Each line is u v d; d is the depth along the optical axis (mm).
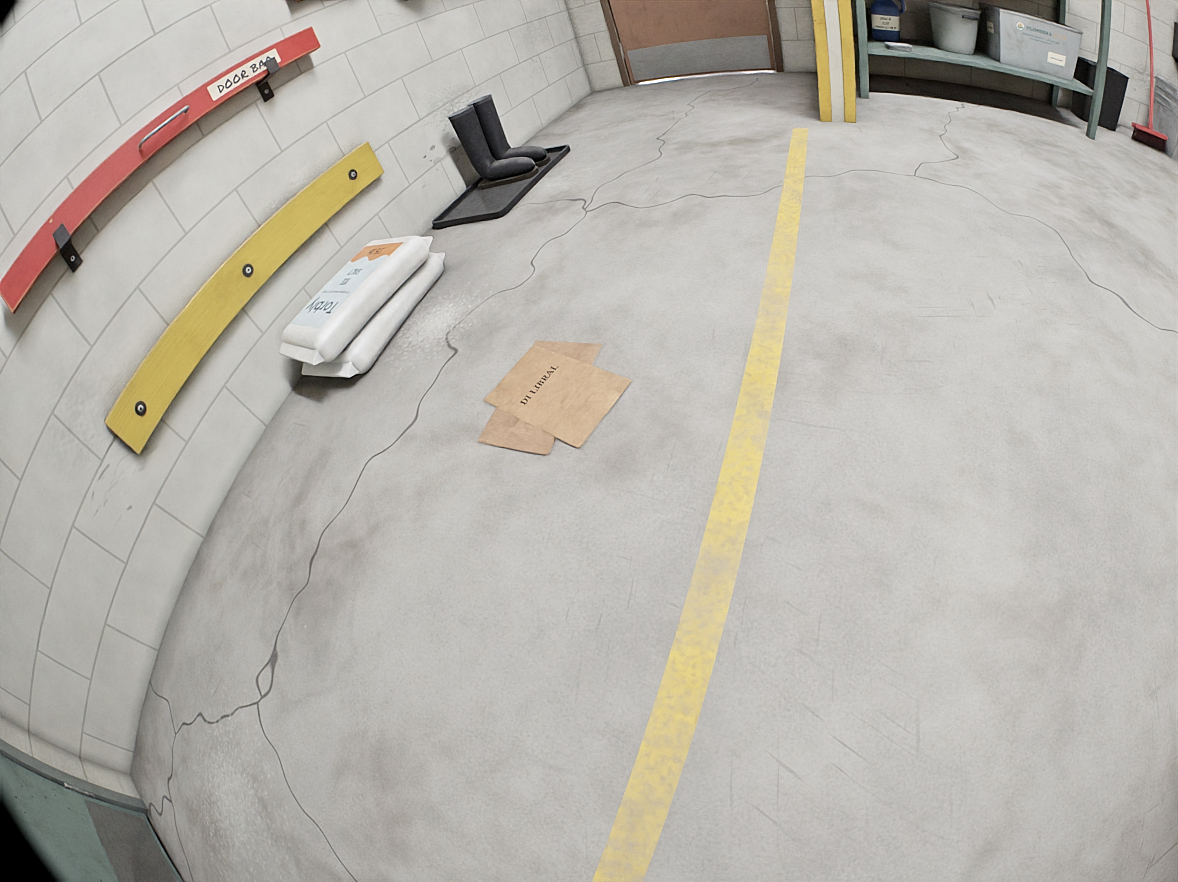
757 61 2146
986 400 672
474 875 385
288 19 773
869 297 878
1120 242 830
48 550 372
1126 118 1343
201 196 756
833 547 599
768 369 816
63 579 404
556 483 765
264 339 1063
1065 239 877
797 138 1449
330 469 917
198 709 560
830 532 613
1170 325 633
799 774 427
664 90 2226
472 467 826
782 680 507
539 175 1634
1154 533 434
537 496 757
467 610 651
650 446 771
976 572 518
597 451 788
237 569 792
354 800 459
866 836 353
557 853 406
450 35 1429
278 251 1027
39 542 346
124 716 471
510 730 525
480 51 1619
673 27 2096
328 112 1069
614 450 782
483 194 1703
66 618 383
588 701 538
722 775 447
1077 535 492
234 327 957
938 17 1358
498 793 467
